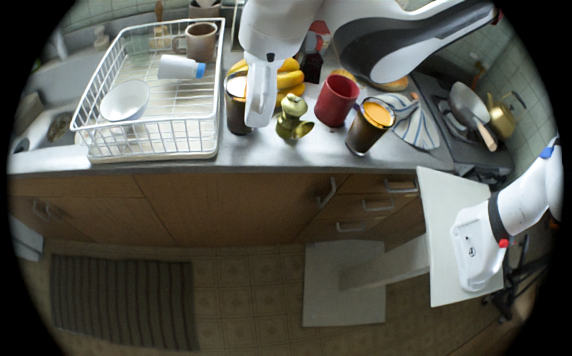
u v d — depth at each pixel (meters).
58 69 0.548
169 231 0.850
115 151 0.447
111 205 0.609
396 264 0.780
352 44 0.213
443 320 1.212
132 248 1.082
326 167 0.541
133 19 0.579
